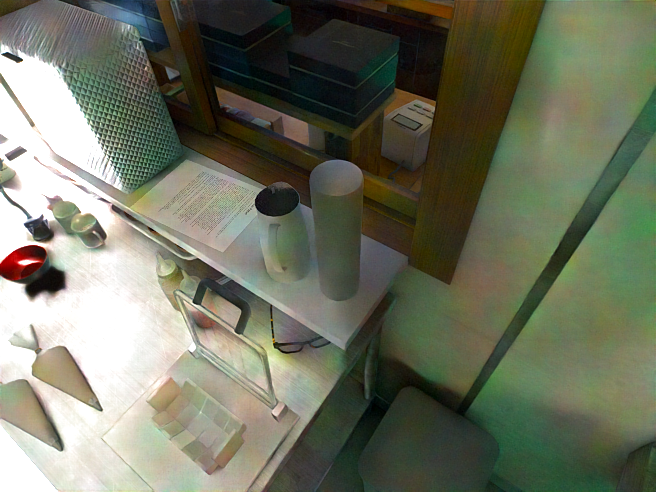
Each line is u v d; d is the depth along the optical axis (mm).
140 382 931
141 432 844
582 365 831
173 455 815
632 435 885
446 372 1184
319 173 662
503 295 831
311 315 846
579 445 1031
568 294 731
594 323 740
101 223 1236
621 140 517
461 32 536
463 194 710
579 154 559
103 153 981
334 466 1583
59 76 834
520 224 692
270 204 827
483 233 753
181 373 918
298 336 987
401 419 1179
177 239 990
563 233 655
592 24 457
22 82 971
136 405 878
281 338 985
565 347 826
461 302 927
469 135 628
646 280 625
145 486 803
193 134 1235
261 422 847
